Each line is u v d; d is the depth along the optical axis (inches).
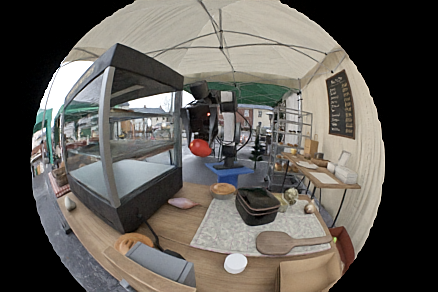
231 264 9.20
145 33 41.58
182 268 5.10
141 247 6.02
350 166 31.38
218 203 20.74
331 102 40.92
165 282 3.73
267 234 12.62
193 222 16.34
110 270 6.74
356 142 26.54
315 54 36.70
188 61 91.19
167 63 86.11
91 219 12.78
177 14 34.83
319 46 26.55
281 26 31.06
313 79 56.90
